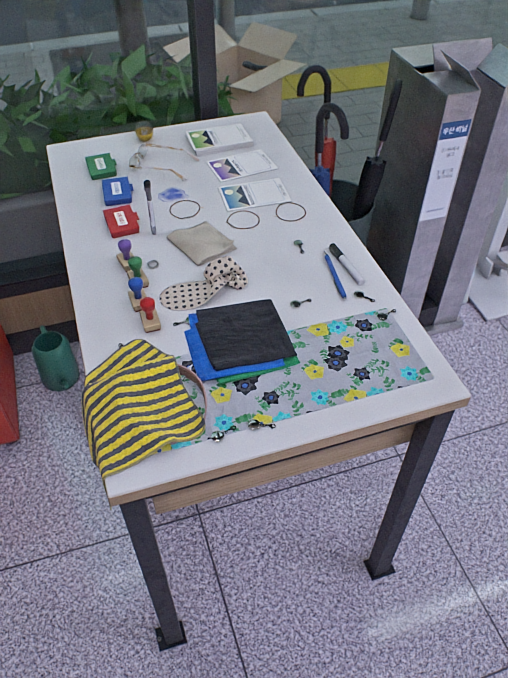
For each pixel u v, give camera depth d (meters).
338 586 1.522
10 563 1.559
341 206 1.950
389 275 1.981
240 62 3.136
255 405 0.978
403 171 1.742
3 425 1.695
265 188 1.406
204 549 1.589
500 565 1.557
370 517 1.652
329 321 1.109
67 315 2.007
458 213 1.812
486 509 1.666
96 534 1.616
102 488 1.711
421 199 1.683
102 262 1.225
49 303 1.948
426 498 1.691
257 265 1.218
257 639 1.434
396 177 1.789
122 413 0.933
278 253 1.245
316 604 1.491
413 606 1.487
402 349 1.062
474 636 1.436
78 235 1.286
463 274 1.962
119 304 1.140
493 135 1.587
